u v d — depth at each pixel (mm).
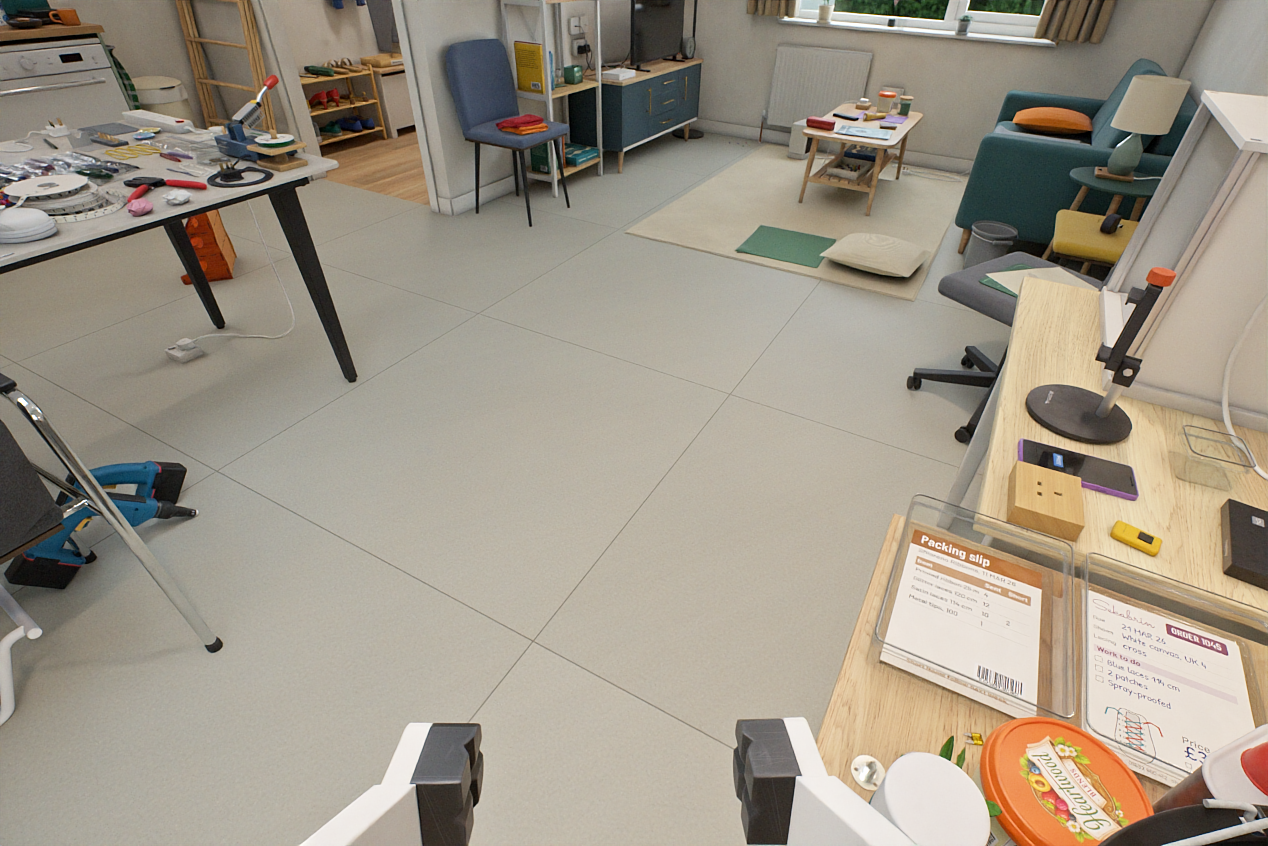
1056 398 1020
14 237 1356
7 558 1139
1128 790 457
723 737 1337
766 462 2039
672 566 1693
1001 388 1092
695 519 1832
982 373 2258
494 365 2442
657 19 4301
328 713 1352
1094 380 1098
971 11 4290
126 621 1513
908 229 3705
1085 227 2495
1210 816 300
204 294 2487
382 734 1321
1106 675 647
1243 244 893
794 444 2116
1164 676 648
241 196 1746
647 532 1786
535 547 1731
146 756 1272
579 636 1517
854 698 625
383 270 3078
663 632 1533
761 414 2243
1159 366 1024
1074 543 796
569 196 4009
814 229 3660
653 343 2608
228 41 3796
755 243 3462
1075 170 2821
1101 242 2373
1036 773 465
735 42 4929
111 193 1616
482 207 3806
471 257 3229
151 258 3107
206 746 1291
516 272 3105
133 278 2932
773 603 1609
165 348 2468
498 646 1490
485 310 2789
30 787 1221
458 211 3690
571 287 2993
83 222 1469
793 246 3445
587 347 2567
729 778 1272
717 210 3863
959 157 4624
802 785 119
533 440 2092
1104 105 3708
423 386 2317
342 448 2032
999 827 458
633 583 1645
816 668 1469
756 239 3508
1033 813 443
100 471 1635
